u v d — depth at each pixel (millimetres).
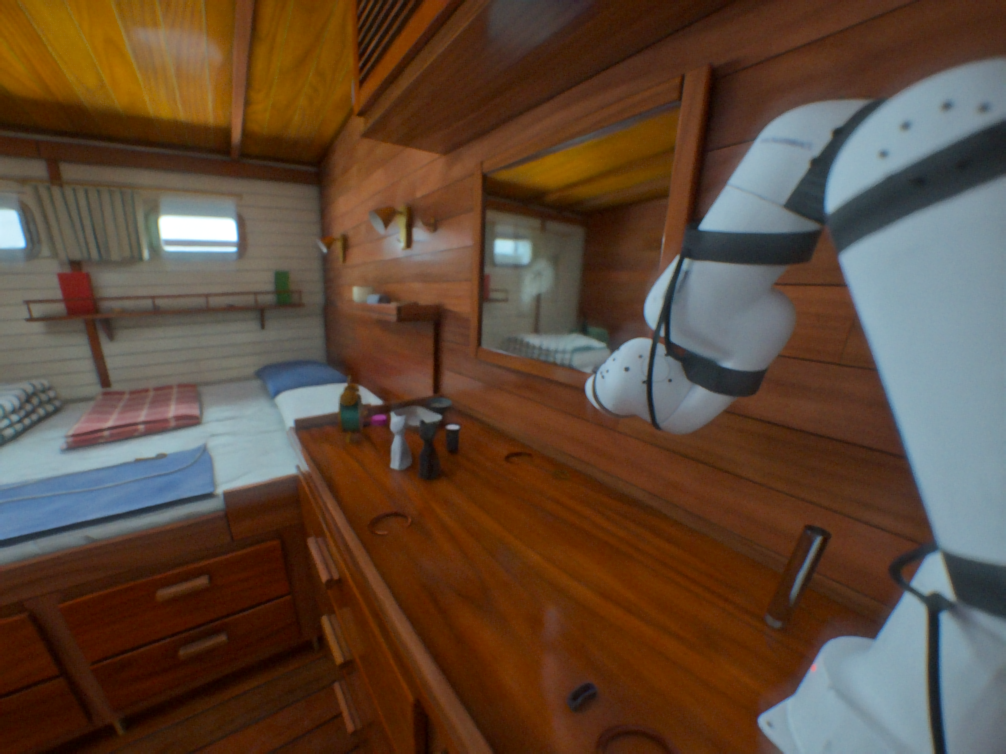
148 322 1752
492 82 578
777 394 417
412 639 330
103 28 903
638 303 550
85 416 1310
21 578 682
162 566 838
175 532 832
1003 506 117
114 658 812
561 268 668
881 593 353
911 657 200
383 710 489
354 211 1579
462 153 873
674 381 340
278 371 1754
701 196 453
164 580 830
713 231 262
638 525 542
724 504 489
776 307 270
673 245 479
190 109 1332
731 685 303
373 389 1636
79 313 1525
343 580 566
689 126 432
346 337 1876
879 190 135
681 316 301
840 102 202
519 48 487
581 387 663
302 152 1809
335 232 1861
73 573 733
